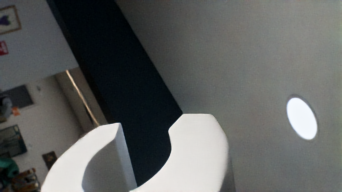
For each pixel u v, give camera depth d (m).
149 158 3.712
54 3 4.561
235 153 3.298
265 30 2.433
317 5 2.011
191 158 0.194
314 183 2.511
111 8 4.577
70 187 0.189
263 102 2.705
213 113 3.406
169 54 3.800
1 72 6.100
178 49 3.591
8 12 5.642
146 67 4.215
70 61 6.519
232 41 2.788
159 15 3.705
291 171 2.686
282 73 2.428
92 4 4.582
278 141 2.702
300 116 2.409
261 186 3.104
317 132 2.318
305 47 2.183
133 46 4.336
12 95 10.715
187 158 0.194
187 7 3.189
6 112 3.408
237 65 2.834
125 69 4.179
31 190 8.488
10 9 5.631
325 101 2.186
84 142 0.229
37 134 9.734
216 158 0.191
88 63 4.177
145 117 3.920
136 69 4.191
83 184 0.193
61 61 6.447
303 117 2.387
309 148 2.440
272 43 2.416
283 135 2.630
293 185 2.720
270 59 2.484
